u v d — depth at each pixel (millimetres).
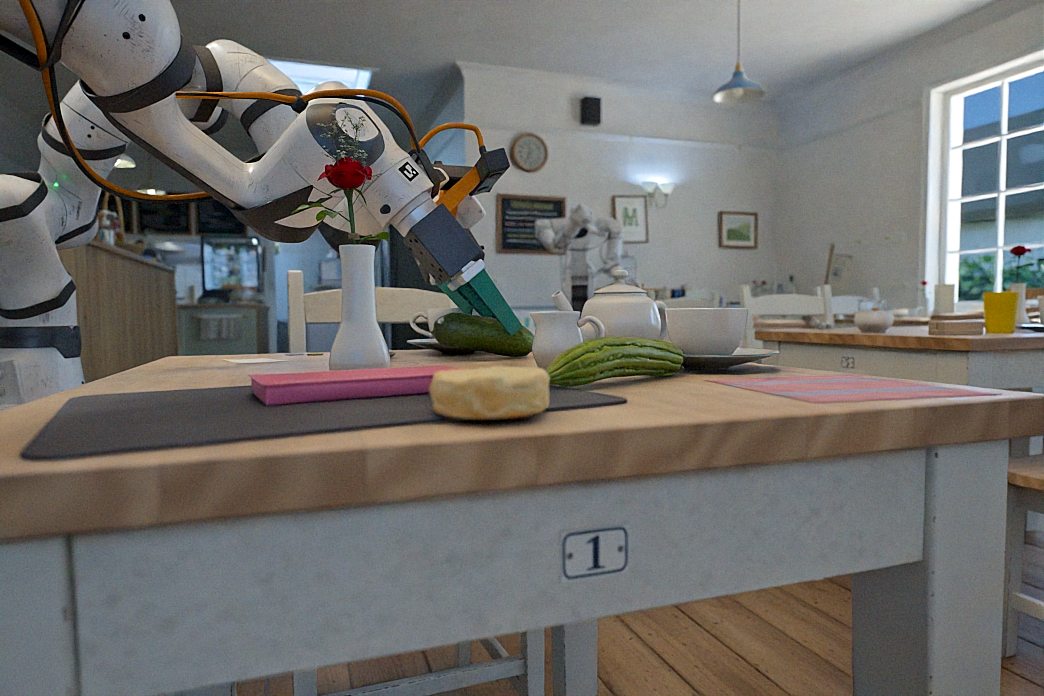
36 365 1094
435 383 376
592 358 522
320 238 12033
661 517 394
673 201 6001
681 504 398
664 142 5927
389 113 6523
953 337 1415
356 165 631
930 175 4819
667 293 5886
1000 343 1404
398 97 6042
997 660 488
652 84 5757
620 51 5019
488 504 358
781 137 6279
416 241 826
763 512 419
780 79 5662
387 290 1413
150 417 385
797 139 6081
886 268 5205
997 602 484
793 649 1568
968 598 474
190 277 11359
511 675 1106
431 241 821
